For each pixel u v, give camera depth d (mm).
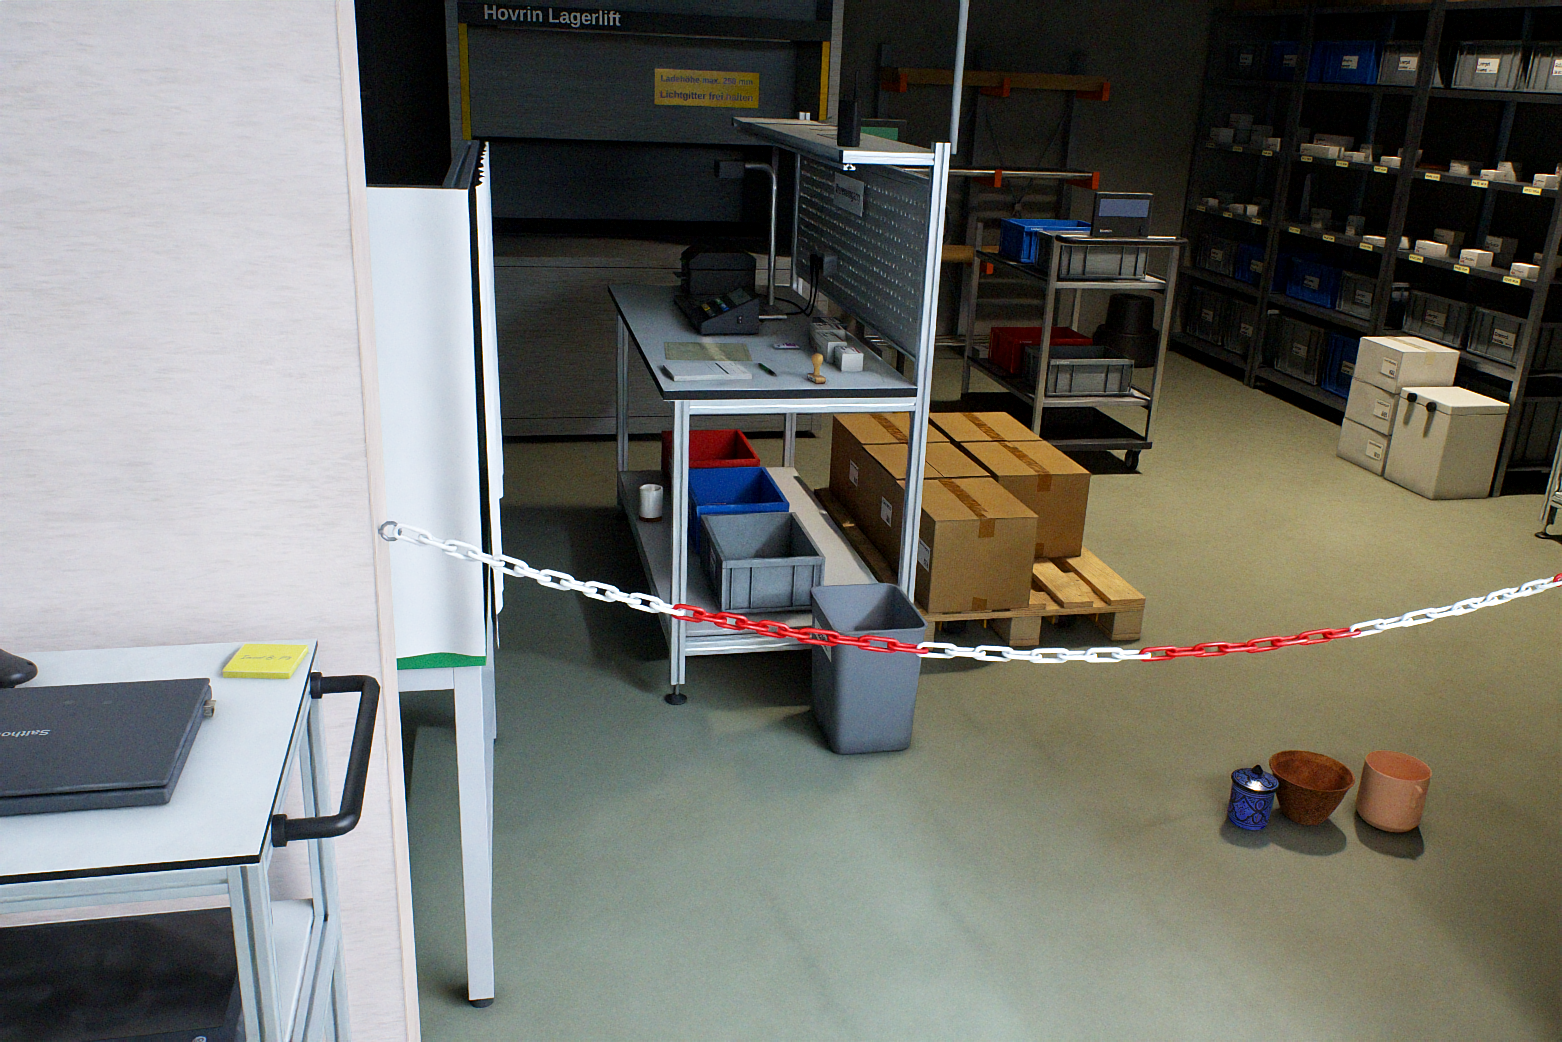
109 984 1513
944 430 4848
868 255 3952
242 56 1471
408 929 2019
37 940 1580
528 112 6120
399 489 2094
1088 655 2042
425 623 2186
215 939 1596
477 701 2269
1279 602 4585
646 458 5864
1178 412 7094
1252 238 8323
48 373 1538
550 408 5958
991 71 7740
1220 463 6197
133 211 1500
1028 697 3809
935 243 3401
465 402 2056
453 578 2164
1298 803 3178
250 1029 1278
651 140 6283
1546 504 5347
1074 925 2804
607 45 6096
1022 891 2912
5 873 1172
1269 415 7121
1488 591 4775
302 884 1834
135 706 1408
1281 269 7644
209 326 1560
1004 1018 2521
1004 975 2640
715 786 3271
